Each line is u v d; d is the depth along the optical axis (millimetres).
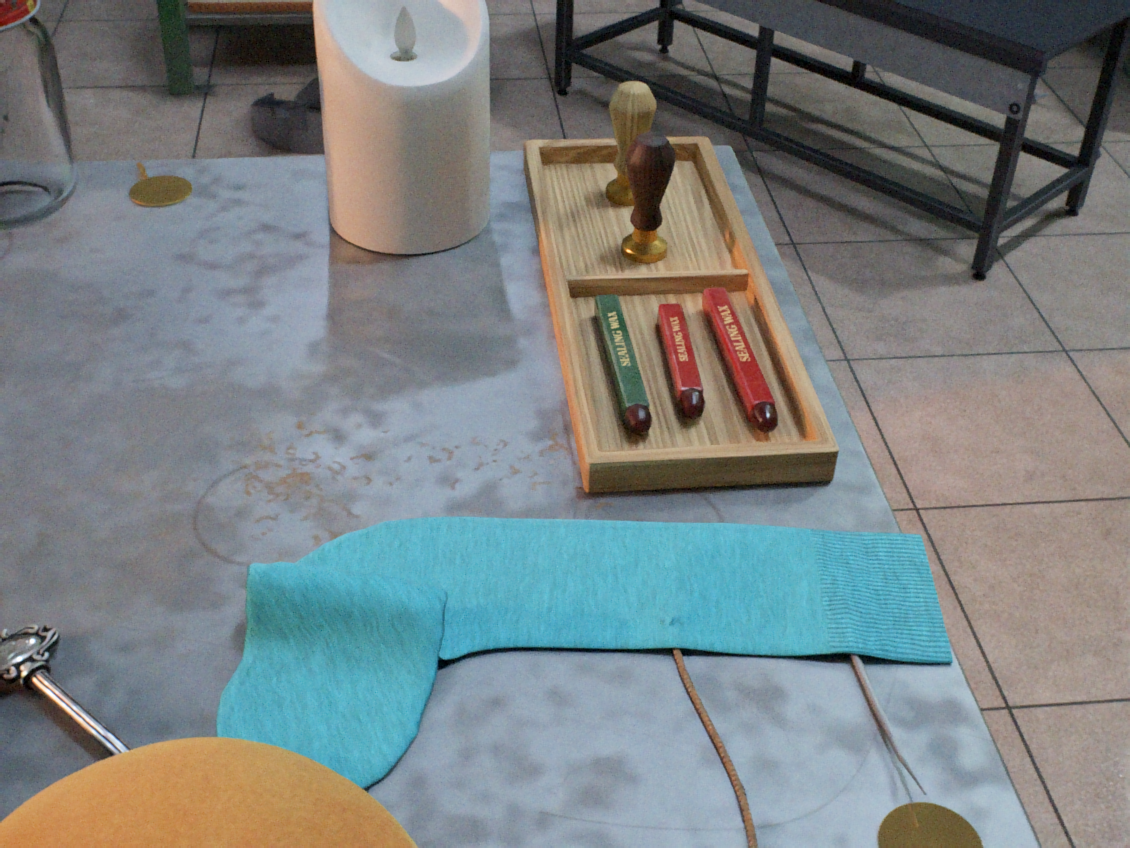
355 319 720
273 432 645
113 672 529
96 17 3100
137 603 558
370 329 713
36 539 585
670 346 678
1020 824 487
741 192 837
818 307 2261
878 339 2194
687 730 515
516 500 613
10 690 521
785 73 2968
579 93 2863
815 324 2222
